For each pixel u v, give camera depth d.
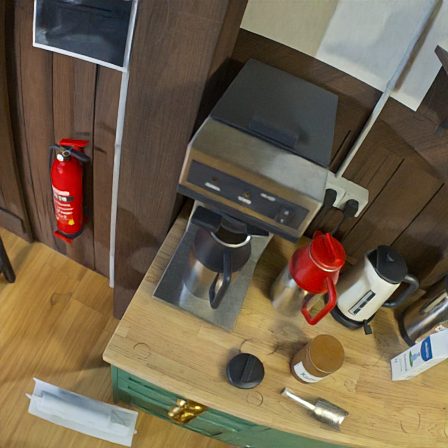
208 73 0.725
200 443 1.478
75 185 1.265
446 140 0.788
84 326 1.710
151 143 0.907
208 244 0.794
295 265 0.871
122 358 0.812
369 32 0.692
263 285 1.028
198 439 1.489
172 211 1.062
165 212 1.072
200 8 0.622
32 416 1.350
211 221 0.639
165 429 1.489
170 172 0.954
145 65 0.753
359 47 0.728
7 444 1.213
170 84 0.769
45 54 1.026
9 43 1.029
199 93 0.763
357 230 1.111
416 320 0.958
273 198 0.559
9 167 1.455
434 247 1.035
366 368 0.925
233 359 0.838
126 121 0.882
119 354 0.816
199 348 0.874
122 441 1.146
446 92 0.702
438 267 1.085
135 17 0.759
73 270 1.881
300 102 0.696
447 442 0.783
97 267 1.862
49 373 1.511
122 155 0.969
